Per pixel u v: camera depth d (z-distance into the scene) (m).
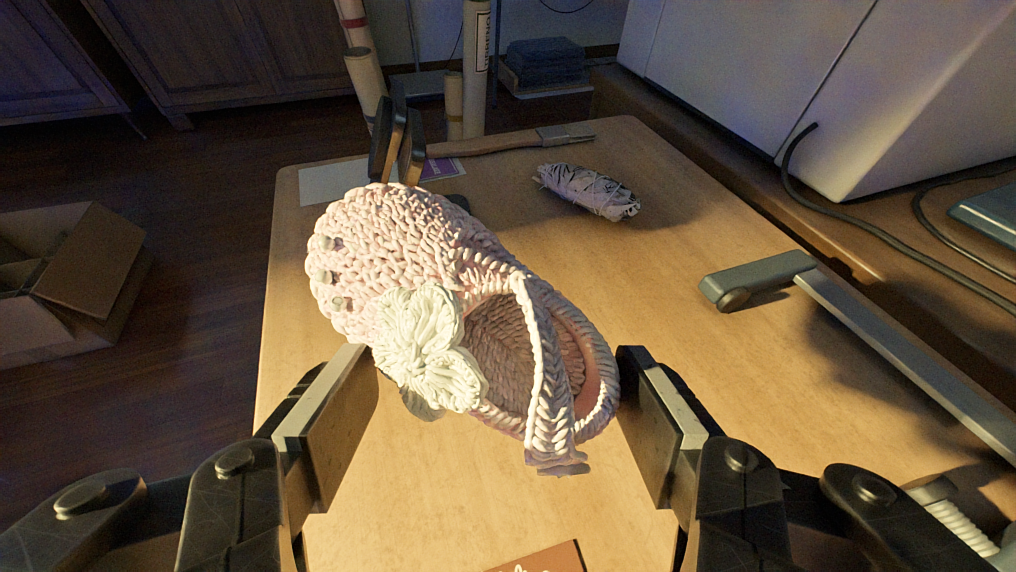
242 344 1.061
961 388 0.224
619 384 0.095
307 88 1.910
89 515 0.051
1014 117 0.351
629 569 0.172
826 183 0.359
